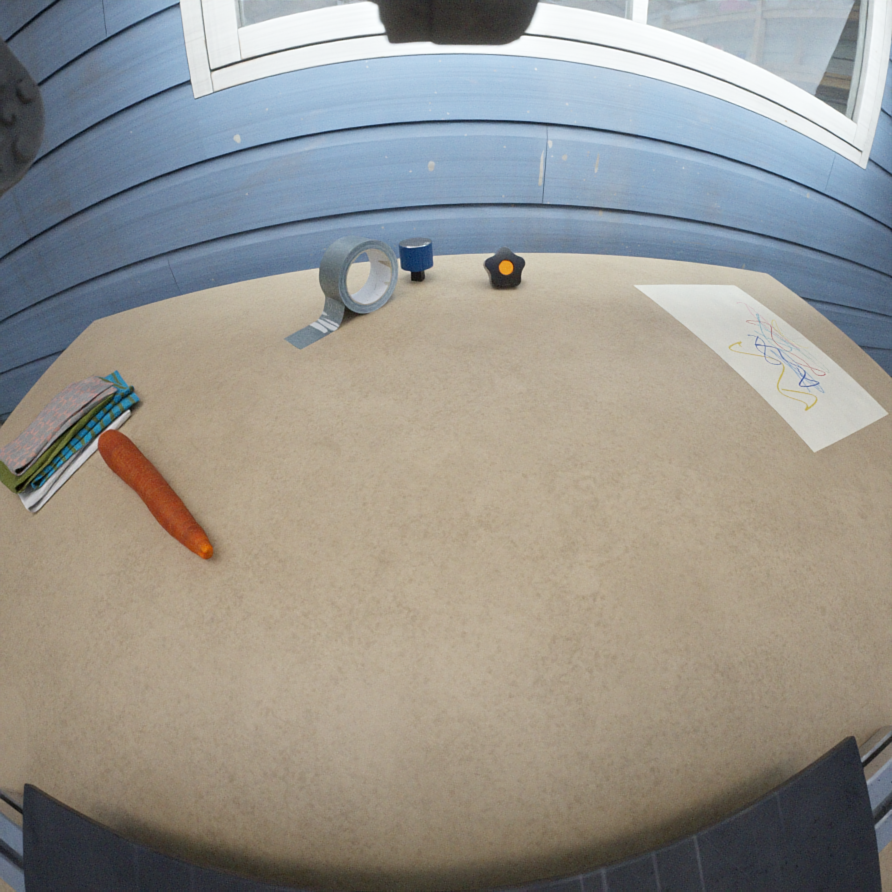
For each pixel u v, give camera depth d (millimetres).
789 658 133
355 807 106
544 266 462
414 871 87
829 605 147
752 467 224
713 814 90
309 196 440
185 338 366
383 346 328
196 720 123
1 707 89
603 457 235
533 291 405
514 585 178
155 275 470
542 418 260
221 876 53
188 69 270
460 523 204
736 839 58
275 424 261
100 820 71
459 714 136
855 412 264
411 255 390
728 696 128
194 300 445
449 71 340
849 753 64
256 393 288
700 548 185
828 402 274
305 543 195
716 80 326
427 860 91
